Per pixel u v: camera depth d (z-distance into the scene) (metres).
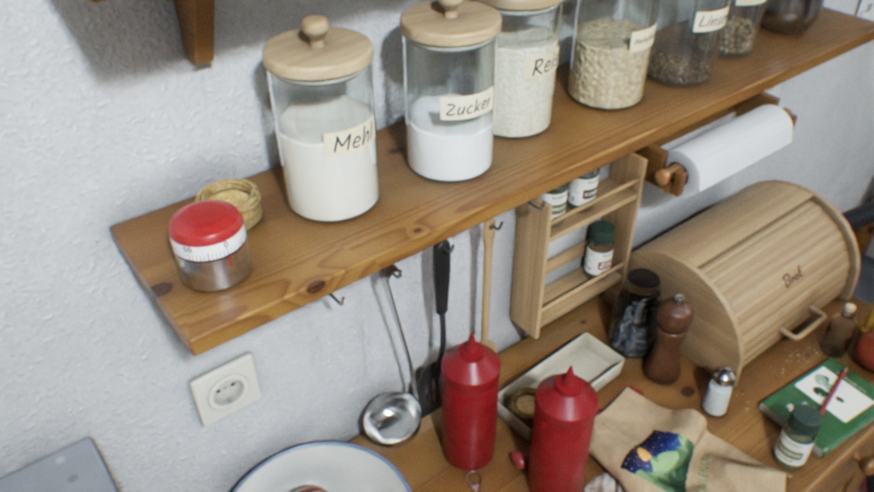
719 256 1.215
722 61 1.014
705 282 1.159
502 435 1.132
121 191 0.714
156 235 0.705
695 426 1.095
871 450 1.381
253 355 0.926
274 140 0.793
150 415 0.871
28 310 0.714
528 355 1.265
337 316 0.986
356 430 1.136
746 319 1.179
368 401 1.119
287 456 1.015
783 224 1.290
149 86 0.681
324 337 0.991
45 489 0.718
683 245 1.227
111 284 0.756
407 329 1.093
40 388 0.764
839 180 1.896
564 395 0.928
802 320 1.296
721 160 1.165
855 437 1.122
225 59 0.714
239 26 0.707
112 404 0.829
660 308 1.147
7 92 0.611
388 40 0.821
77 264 0.723
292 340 0.956
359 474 1.021
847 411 1.142
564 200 1.084
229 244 0.618
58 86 0.633
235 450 0.990
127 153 0.699
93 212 0.707
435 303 0.999
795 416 1.030
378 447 1.116
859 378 1.196
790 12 1.052
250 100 0.752
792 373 1.227
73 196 0.687
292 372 0.985
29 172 0.653
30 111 0.629
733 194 1.552
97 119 0.667
